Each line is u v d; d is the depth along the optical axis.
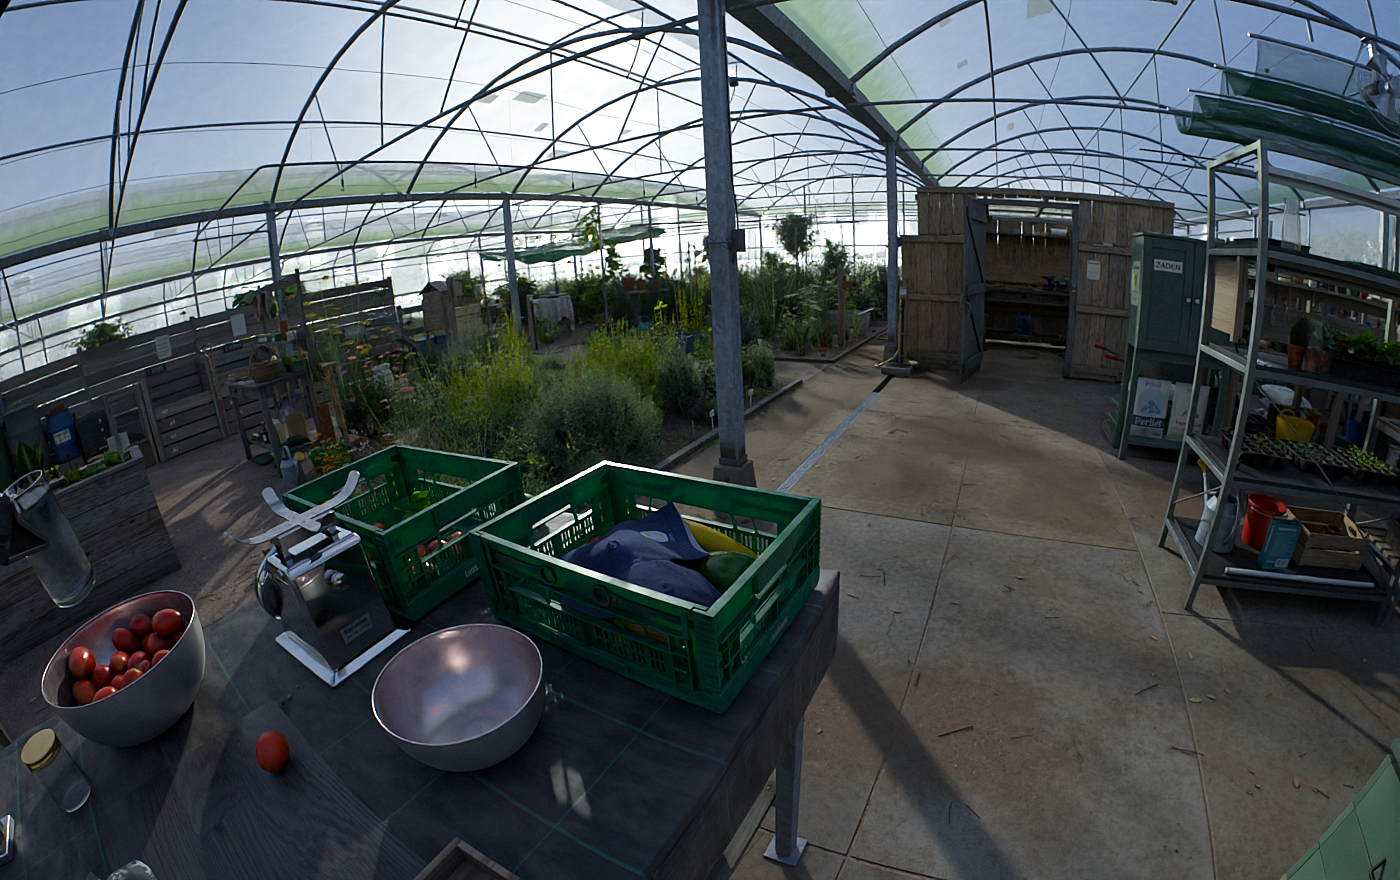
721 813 0.531
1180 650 1.490
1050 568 2.109
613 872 0.391
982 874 0.938
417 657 0.571
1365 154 1.301
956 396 4.819
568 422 3.299
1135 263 2.890
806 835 1.113
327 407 3.748
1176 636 1.562
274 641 0.660
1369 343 1.185
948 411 4.372
